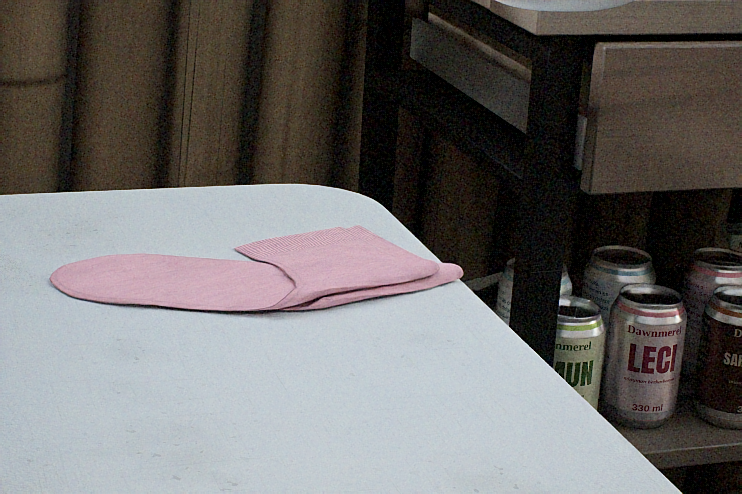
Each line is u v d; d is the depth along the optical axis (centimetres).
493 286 165.7
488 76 141.5
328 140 171.1
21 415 72.6
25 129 159.3
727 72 123.8
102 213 100.5
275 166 169.8
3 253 92.6
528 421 74.9
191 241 96.4
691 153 125.2
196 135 165.5
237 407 74.6
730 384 140.1
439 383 78.5
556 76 122.5
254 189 107.0
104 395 75.1
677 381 140.8
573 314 134.8
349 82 172.1
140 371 77.9
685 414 144.6
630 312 138.1
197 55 163.0
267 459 69.8
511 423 74.6
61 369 77.6
